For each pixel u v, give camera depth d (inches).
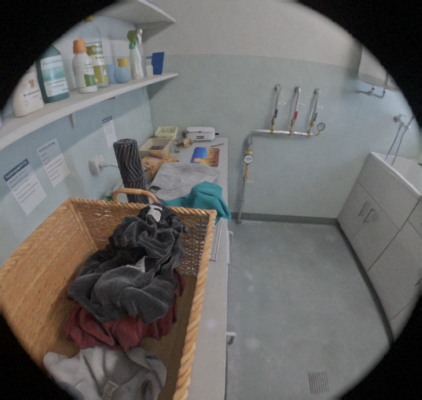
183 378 8.48
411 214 44.45
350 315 53.27
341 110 55.91
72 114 27.61
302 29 44.10
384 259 53.47
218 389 15.49
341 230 81.62
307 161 67.64
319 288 60.81
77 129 30.10
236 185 76.27
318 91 52.07
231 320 53.62
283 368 43.85
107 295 12.69
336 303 56.54
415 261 41.51
